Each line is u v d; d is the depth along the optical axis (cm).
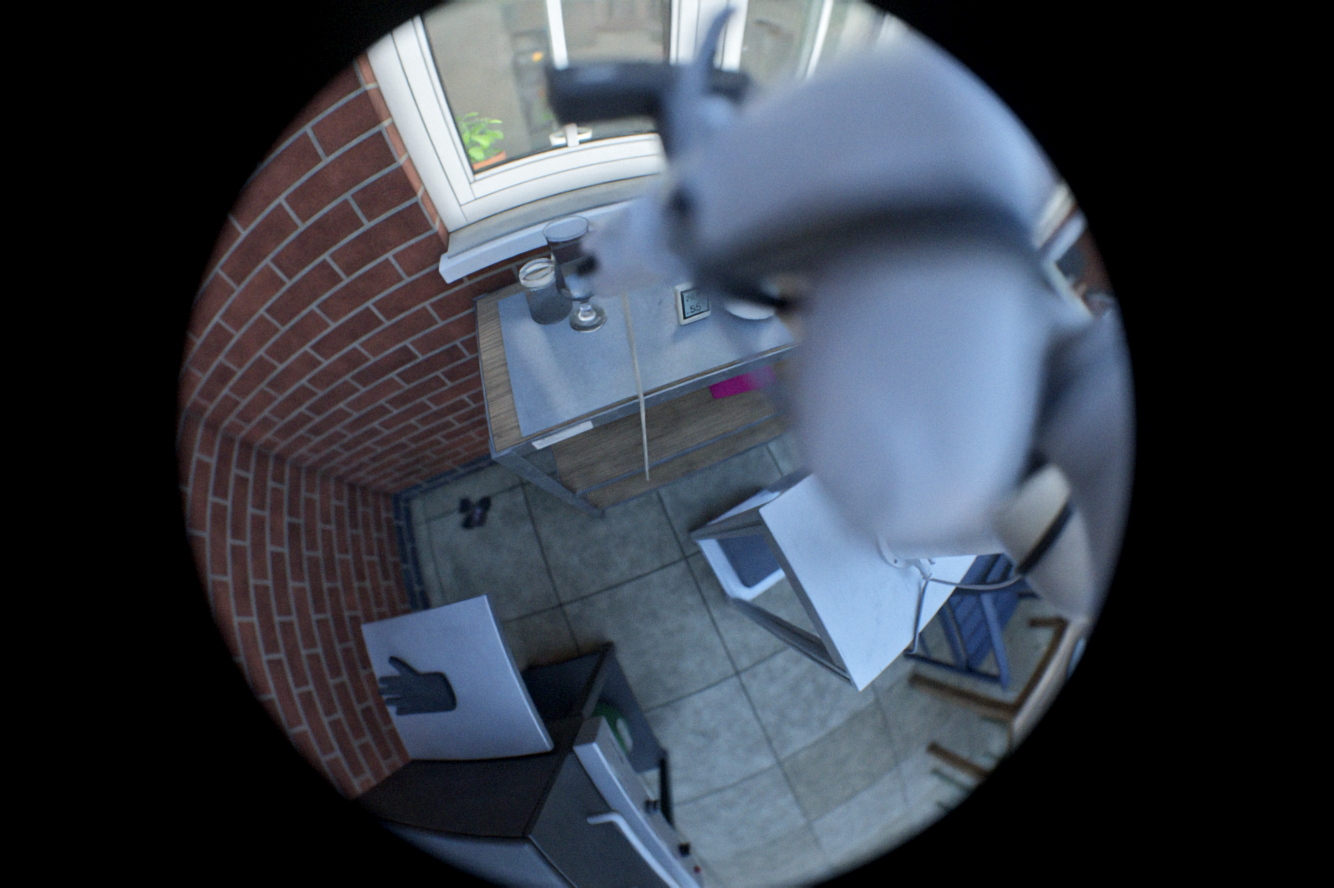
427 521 127.5
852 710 93.5
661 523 130.9
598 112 9.1
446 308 57.5
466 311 61.2
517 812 20.1
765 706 98.5
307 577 54.5
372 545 92.4
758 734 92.9
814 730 91.3
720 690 102.6
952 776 58.4
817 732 90.7
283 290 28.9
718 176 7.4
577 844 19.3
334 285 36.6
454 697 39.0
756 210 7.1
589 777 36.5
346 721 38.3
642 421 53.4
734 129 6.1
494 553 123.8
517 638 109.7
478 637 45.0
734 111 6.3
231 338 24.6
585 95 7.9
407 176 29.8
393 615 86.2
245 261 18.5
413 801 17.7
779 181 5.8
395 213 33.9
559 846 16.9
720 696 101.4
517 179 44.8
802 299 7.5
